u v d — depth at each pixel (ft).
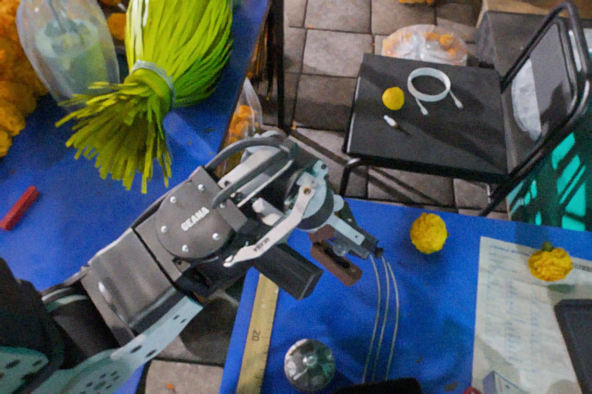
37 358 0.990
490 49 6.412
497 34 6.503
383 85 4.405
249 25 3.170
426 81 4.458
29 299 1.073
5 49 2.509
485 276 2.207
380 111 4.217
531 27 6.617
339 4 7.507
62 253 2.188
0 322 0.870
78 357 1.165
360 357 1.977
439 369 1.963
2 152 2.463
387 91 4.157
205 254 1.181
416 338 2.032
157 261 1.241
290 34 7.052
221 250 1.243
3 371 0.944
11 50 2.519
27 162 2.468
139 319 1.170
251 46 3.051
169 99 2.297
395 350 1.999
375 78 4.454
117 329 1.224
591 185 3.430
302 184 1.284
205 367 4.340
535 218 4.291
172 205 1.244
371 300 2.120
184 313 1.257
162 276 1.200
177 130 2.631
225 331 4.531
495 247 2.295
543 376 1.963
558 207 3.884
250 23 3.182
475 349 2.014
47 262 2.160
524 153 5.326
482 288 2.172
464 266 2.232
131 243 1.252
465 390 1.807
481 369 1.969
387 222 2.351
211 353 4.411
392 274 2.188
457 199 5.498
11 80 2.519
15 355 0.935
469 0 7.708
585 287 2.195
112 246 1.260
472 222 2.371
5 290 0.927
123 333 1.218
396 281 2.176
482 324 2.077
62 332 1.196
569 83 3.527
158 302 1.184
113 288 1.205
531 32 6.554
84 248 2.206
